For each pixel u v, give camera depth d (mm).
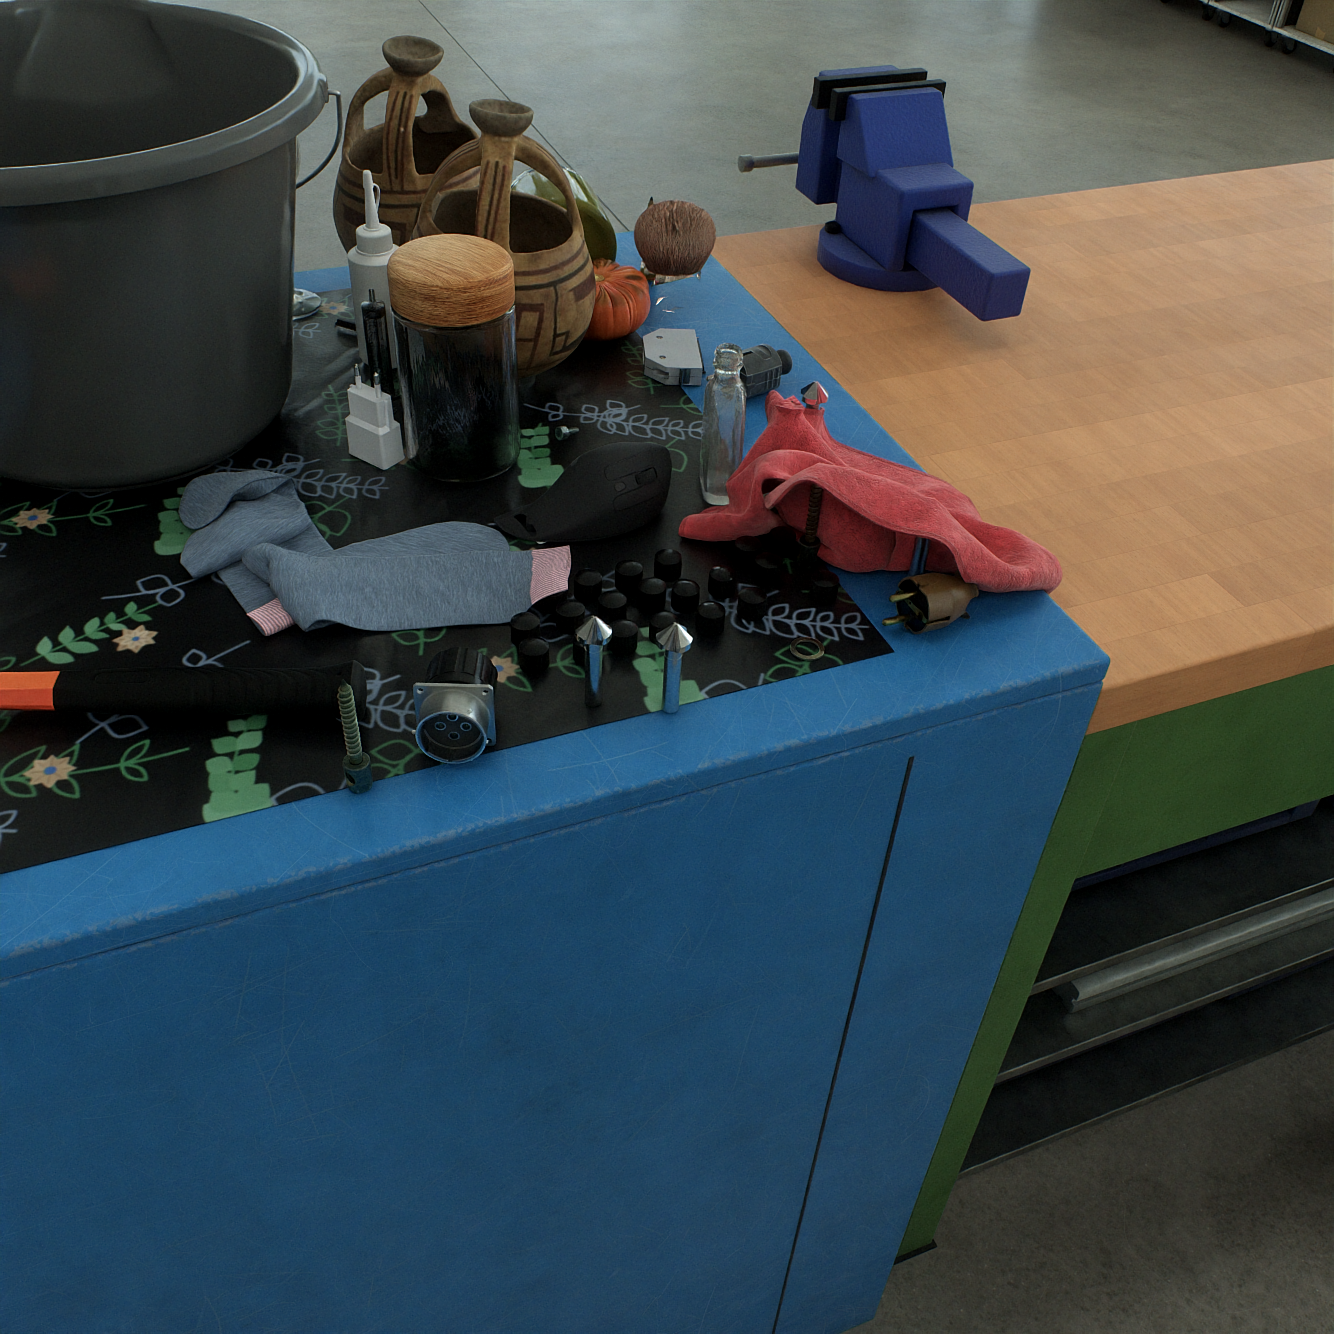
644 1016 853
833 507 824
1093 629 898
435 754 696
